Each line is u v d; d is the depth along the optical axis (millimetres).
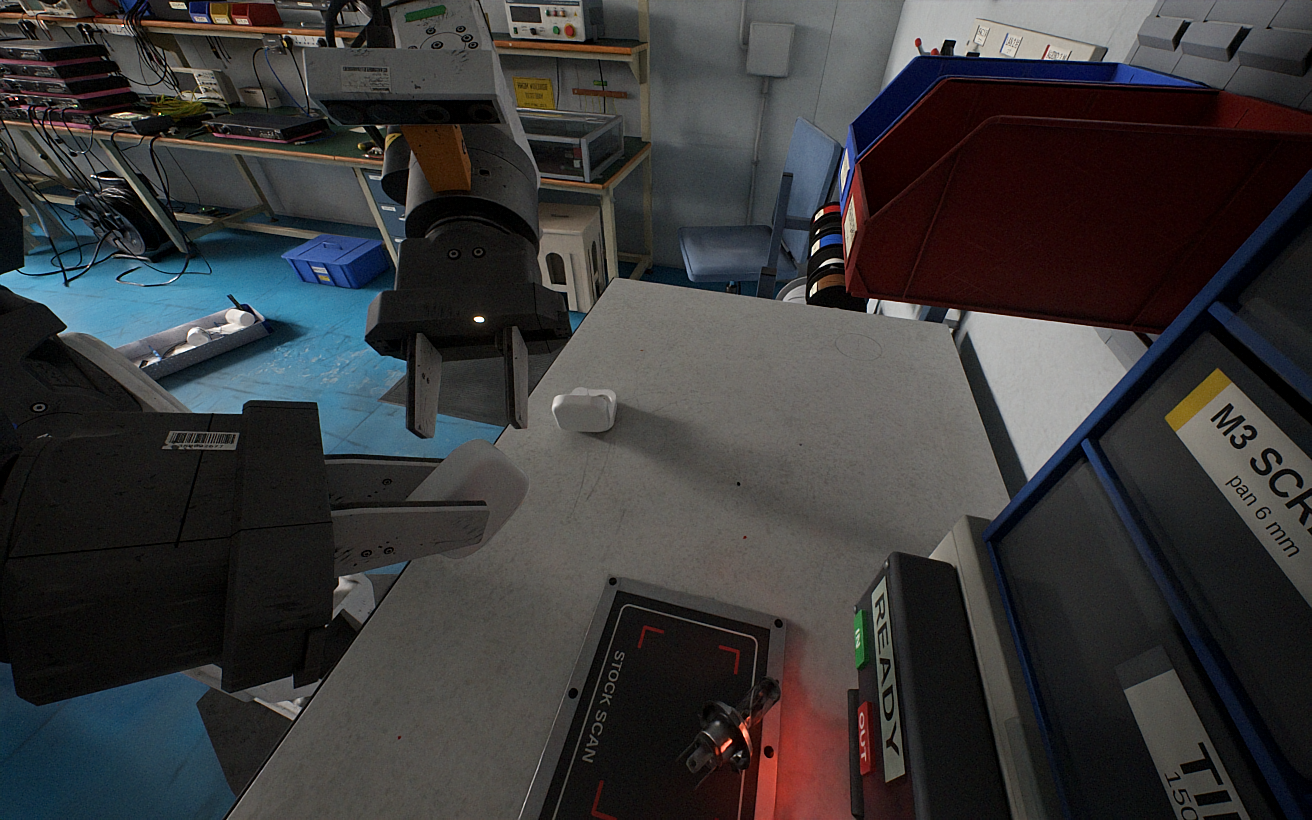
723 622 369
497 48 1895
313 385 1902
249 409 183
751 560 412
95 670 125
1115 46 479
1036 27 660
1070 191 278
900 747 197
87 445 142
